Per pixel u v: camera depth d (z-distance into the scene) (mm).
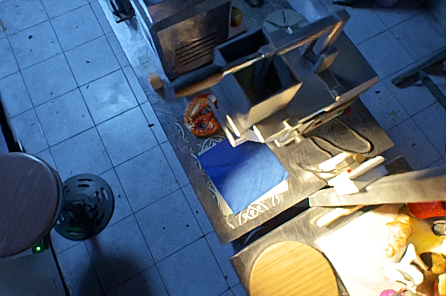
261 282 725
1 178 1058
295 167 852
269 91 599
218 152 855
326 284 726
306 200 867
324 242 767
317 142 877
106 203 1614
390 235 748
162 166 1702
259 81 533
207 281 1520
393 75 1909
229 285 1516
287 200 823
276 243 763
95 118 1787
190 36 745
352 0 2092
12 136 1745
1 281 1122
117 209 1624
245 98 466
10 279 1169
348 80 643
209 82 417
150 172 1691
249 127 586
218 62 511
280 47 453
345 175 529
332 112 723
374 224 782
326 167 783
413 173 423
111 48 1942
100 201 1636
